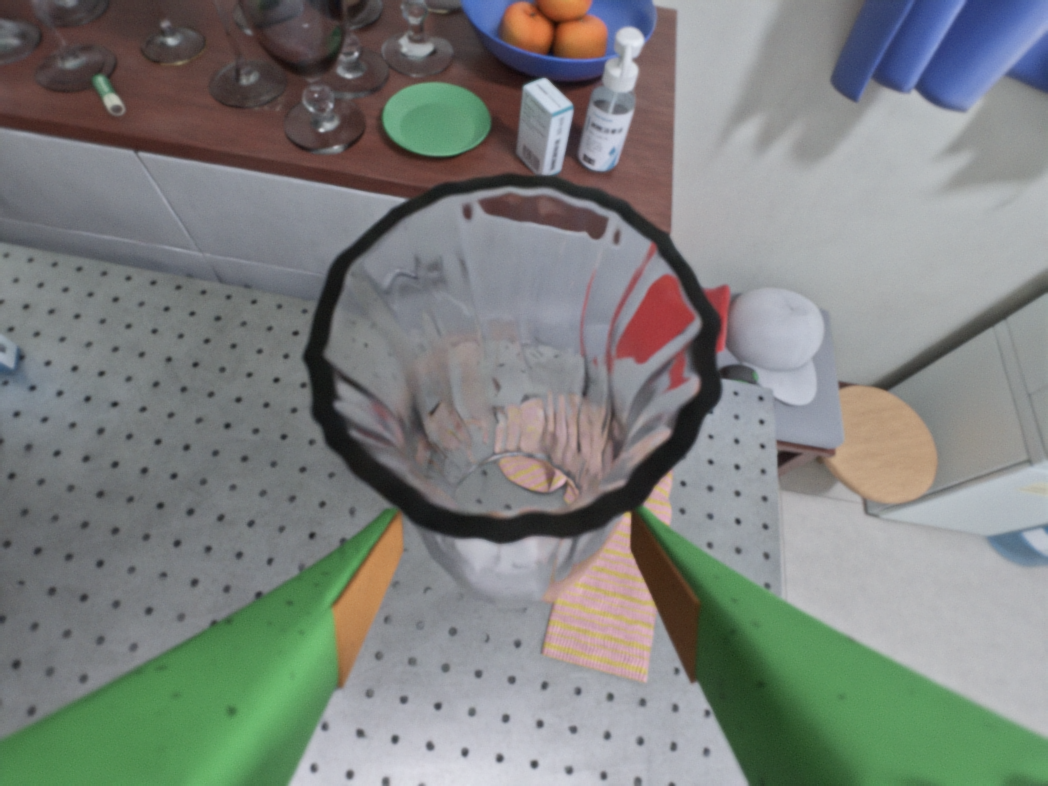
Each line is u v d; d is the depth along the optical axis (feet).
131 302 1.637
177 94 1.782
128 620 1.270
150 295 1.654
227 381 1.557
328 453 1.495
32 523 1.340
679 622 0.334
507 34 1.888
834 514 4.576
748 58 2.492
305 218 1.931
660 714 1.296
